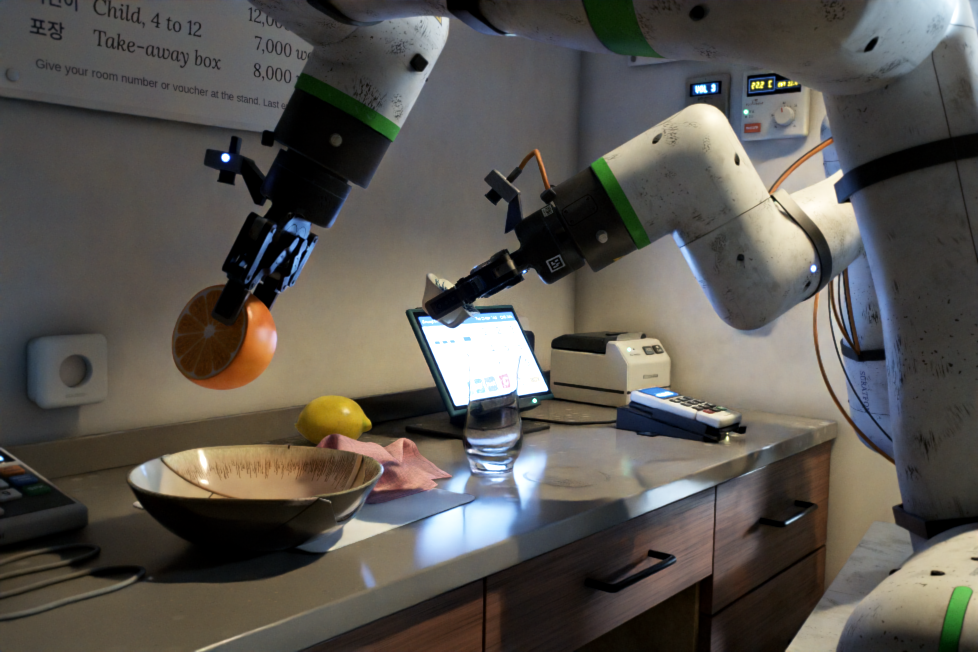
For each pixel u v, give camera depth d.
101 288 1.161
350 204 1.471
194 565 0.818
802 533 1.561
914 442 0.622
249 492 0.970
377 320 1.533
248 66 1.288
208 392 1.291
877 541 1.386
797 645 1.004
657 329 1.855
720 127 0.930
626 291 1.895
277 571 0.807
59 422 1.131
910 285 0.621
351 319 1.488
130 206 1.184
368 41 0.812
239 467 0.986
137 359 1.205
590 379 1.748
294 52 1.347
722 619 1.334
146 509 0.825
